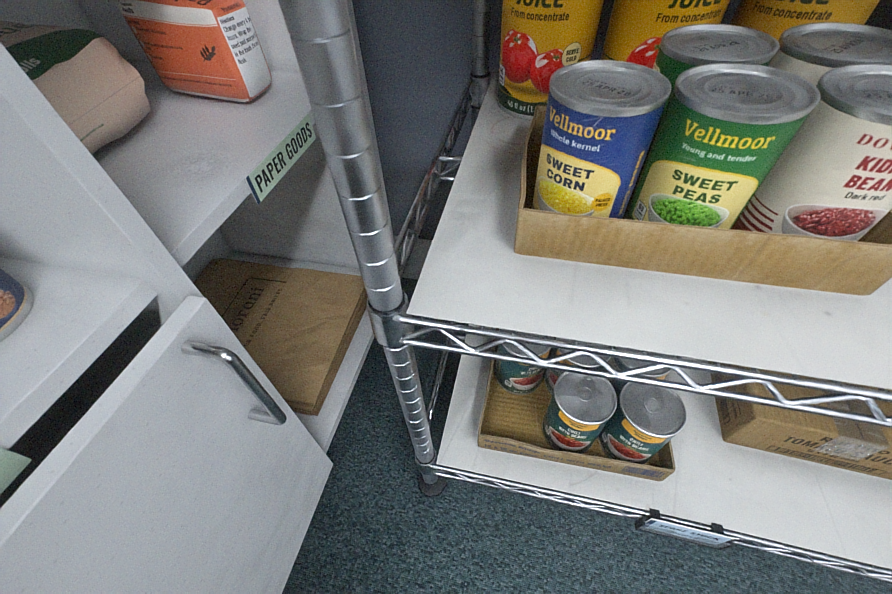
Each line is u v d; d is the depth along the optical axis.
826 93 0.235
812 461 0.536
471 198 0.379
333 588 0.590
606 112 0.237
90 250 0.304
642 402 0.484
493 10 0.546
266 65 0.533
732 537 0.486
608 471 0.541
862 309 0.277
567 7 0.385
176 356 0.312
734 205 0.269
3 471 0.250
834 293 0.287
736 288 0.294
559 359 0.286
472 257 0.327
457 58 0.601
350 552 0.619
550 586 0.582
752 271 0.288
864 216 0.253
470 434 0.585
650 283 0.301
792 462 0.540
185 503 0.345
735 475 0.532
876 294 0.284
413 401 0.409
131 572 0.303
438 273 0.317
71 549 0.257
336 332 0.766
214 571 0.398
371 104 0.687
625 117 0.239
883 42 0.281
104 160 0.447
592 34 0.418
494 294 0.301
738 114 0.224
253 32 0.498
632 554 0.604
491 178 0.399
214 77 0.505
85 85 0.414
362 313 0.841
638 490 0.525
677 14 0.368
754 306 0.282
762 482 0.526
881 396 0.239
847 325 0.269
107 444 0.268
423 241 0.893
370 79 0.655
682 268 0.300
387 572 0.600
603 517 0.637
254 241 0.943
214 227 0.385
